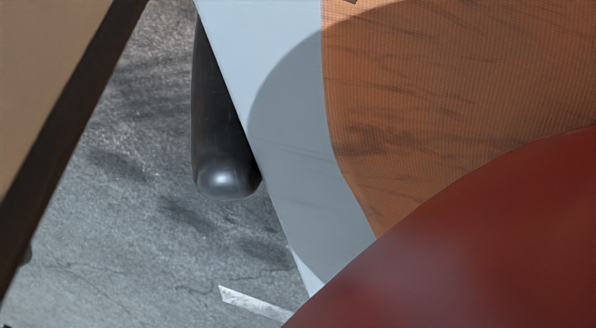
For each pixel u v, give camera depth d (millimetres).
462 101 269
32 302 4406
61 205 3186
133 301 3745
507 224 184
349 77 280
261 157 345
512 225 183
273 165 346
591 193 182
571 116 255
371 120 294
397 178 316
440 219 205
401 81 272
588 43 229
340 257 388
